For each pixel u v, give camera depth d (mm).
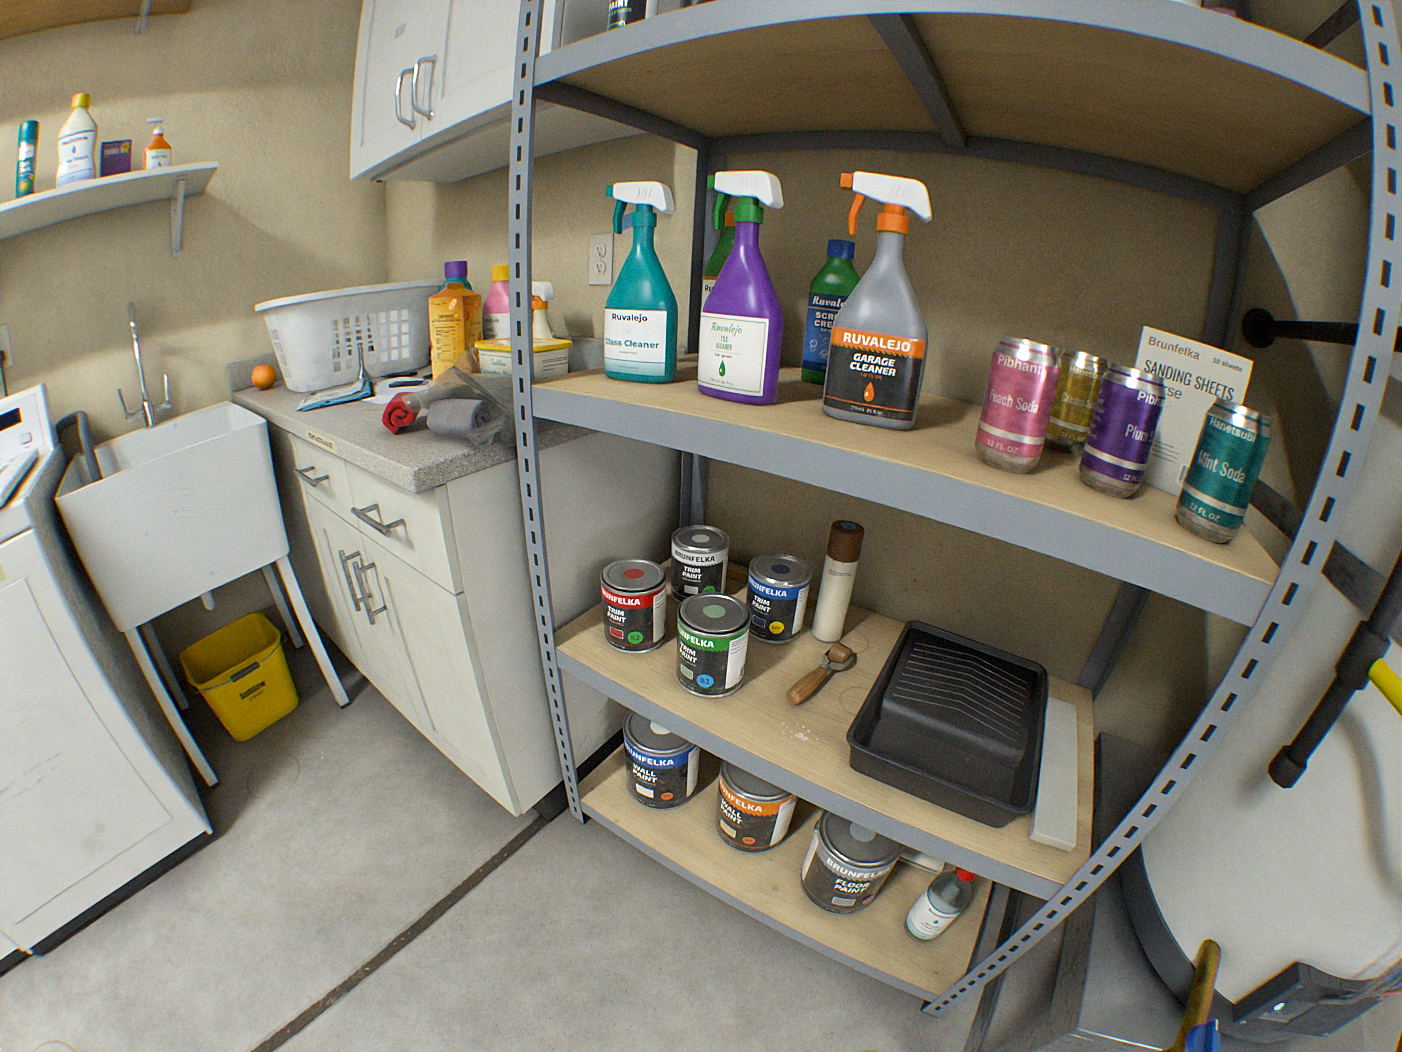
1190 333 538
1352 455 208
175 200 819
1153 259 529
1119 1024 356
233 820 913
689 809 1067
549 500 842
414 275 1444
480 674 819
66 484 640
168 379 1014
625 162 922
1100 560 367
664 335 646
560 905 927
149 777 691
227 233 1005
